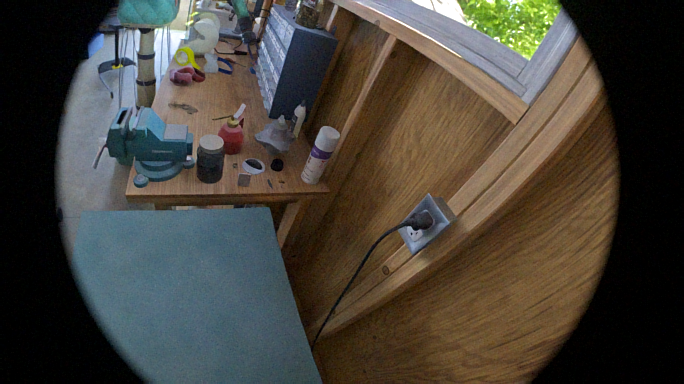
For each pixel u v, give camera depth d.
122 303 0.351
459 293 0.497
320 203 0.977
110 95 1.807
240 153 0.789
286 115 0.943
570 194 0.313
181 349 0.350
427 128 0.592
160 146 0.547
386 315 0.705
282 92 0.861
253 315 0.460
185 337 0.370
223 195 0.654
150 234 0.480
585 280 0.272
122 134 0.465
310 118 1.157
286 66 0.791
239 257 0.542
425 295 0.582
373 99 0.680
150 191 0.552
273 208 1.580
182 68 0.916
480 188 0.386
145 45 1.122
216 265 0.505
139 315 0.354
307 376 0.406
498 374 0.376
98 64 2.107
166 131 0.563
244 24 1.266
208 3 2.217
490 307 0.427
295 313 0.498
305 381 0.397
